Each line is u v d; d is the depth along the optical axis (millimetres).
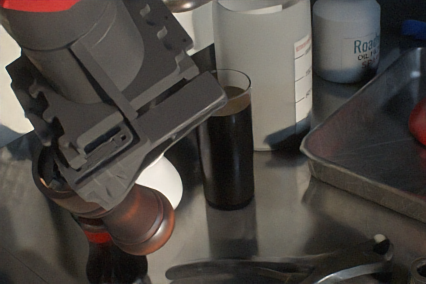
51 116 384
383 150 817
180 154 846
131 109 378
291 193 768
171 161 836
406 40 1043
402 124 858
